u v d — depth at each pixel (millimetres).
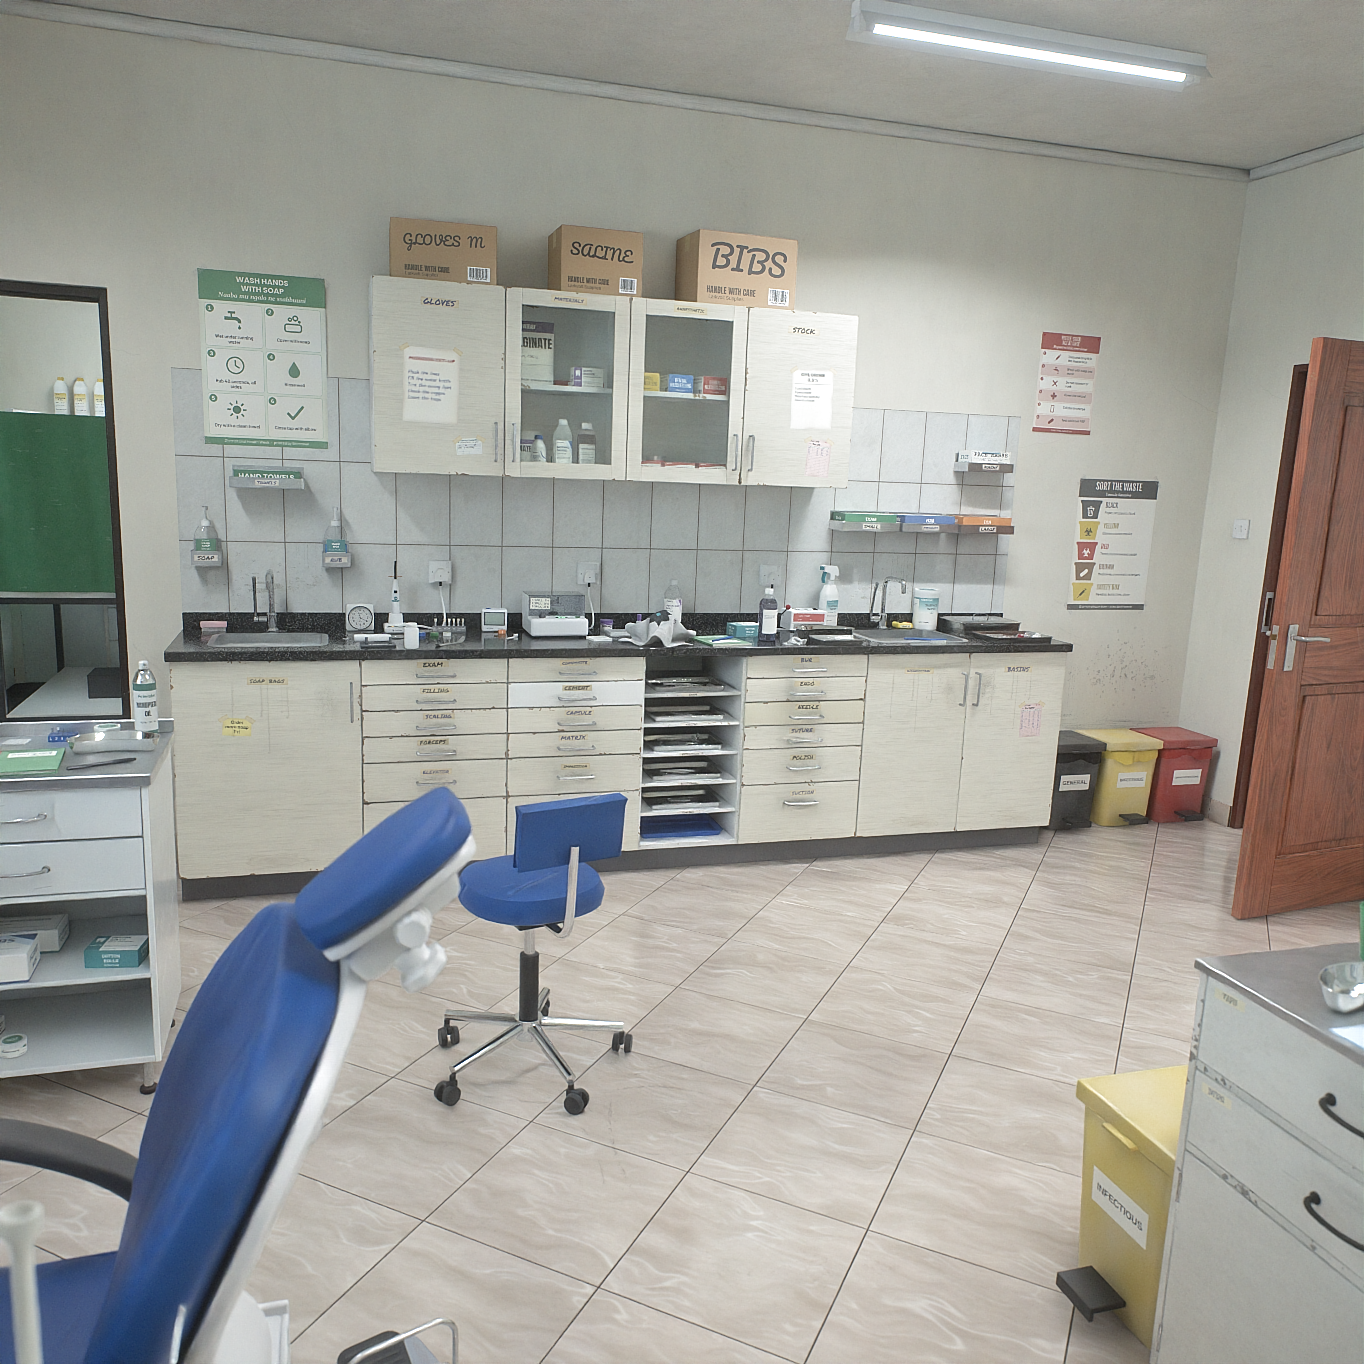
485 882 2754
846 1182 2486
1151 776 5159
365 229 4067
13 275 3790
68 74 3726
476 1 3490
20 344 7064
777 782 4389
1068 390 5000
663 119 4288
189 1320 1014
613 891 4135
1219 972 1723
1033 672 4624
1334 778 4145
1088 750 5017
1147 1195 2012
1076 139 4650
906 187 4611
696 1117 2712
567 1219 2329
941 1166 2558
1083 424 5053
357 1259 2192
